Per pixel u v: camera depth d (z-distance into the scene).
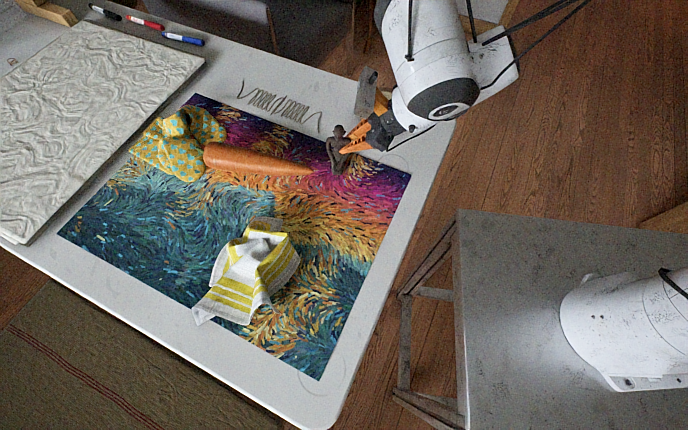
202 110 0.751
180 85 0.792
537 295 0.532
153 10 1.299
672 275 0.370
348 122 0.750
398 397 1.007
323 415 0.473
